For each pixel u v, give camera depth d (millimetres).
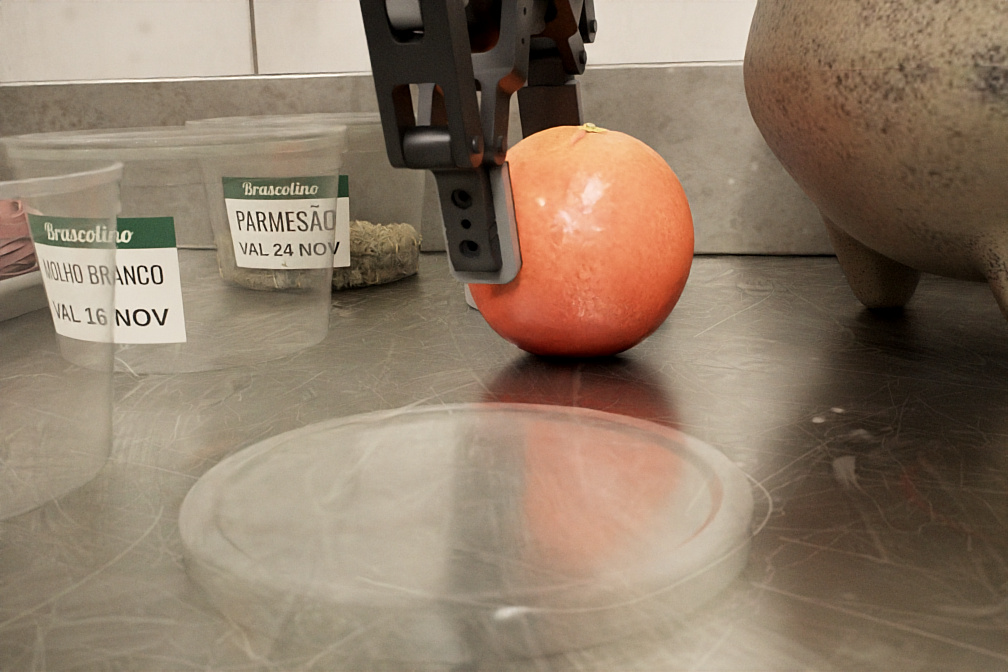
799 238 571
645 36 587
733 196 574
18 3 669
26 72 679
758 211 573
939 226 341
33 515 249
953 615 192
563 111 394
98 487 265
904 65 313
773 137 382
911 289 438
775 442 285
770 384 338
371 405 327
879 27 318
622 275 340
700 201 578
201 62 650
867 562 214
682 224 353
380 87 294
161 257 354
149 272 355
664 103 571
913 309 439
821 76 338
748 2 571
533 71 392
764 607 197
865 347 381
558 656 182
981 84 301
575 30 369
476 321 438
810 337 397
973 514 236
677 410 314
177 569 219
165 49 653
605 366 365
